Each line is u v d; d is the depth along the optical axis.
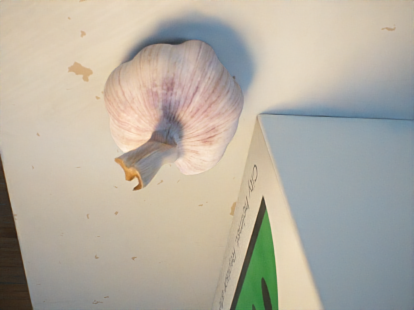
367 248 0.140
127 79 0.149
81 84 0.178
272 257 0.166
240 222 0.224
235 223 0.237
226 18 0.165
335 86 0.192
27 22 0.158
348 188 0.162
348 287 0.127
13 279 1.733
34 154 0.200
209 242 0.261
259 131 0.191
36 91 0.178
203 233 0.254
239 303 0.222
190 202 0.234
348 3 0.166
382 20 0.172
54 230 0.238
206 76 0.147
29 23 0.158
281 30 0.170
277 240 0.161
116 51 0.169
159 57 0.145
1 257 1.629
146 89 0.144
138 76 0.146
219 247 0.265
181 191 0.228
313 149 0.179
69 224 0.236
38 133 0.192
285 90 0.190
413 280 0.132
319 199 0.156
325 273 0.130
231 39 0.171
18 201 0.220
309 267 0.131
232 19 0.165
